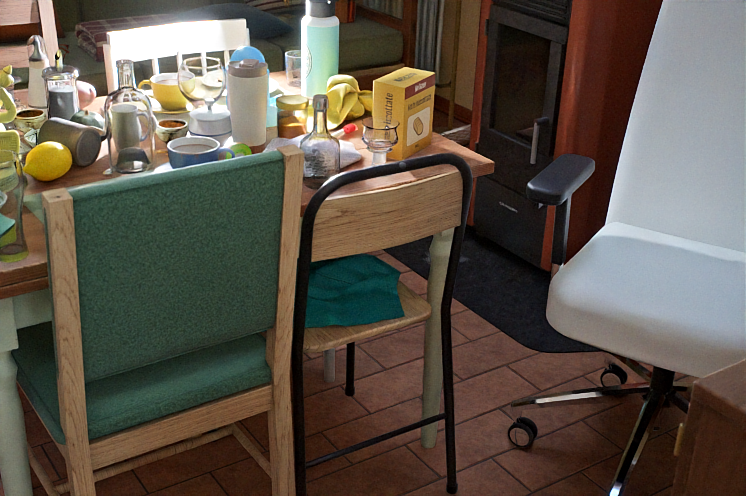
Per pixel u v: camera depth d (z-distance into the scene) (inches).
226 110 83.78
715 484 47.42
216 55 155.56
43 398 69.40
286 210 66.86
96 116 84.67
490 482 92.11
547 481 92.53
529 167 124.35
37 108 87.68
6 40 155.86
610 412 102.83
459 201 78.22
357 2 205.05
